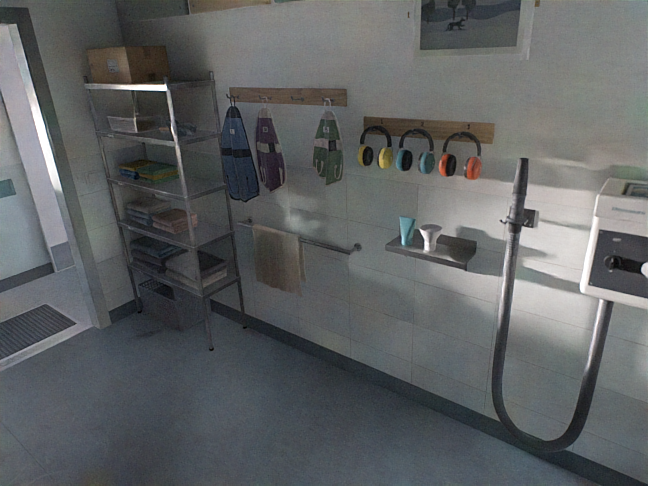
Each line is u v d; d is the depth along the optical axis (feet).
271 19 7.398
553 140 5.469
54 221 13.556
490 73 5.649
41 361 9.882
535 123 5.527
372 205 7.406
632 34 4.693
